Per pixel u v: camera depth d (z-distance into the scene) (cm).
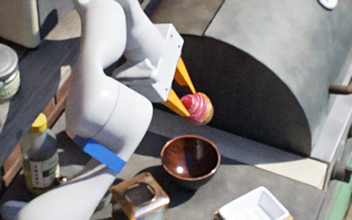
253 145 209.6
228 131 212.7
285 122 203.3
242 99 203.9
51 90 159.9
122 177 202.0
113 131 132.4
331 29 213.4
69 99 135.3
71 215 132.9
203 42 198.9
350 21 221.4
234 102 205.5
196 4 206.9
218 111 209.3
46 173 193.5
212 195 199.4
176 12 207.4
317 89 205.1
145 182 186.4
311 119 202.2
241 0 204.1
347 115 216.3
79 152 206.5
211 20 201.4
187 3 208.6
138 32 165.1
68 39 168.7
